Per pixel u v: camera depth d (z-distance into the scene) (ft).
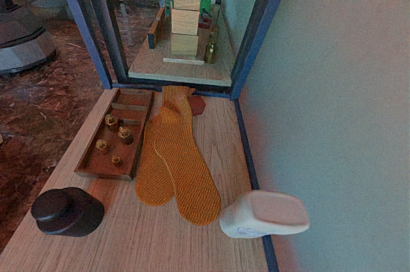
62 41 4.342
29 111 2.672
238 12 2.489
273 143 1.219
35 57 3.245
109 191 0.976
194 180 1.042
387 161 0.538
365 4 0.651
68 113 2.703
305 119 0.919
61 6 6.172
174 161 1.104
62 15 5.574
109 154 1.091
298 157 0.947
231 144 1.265
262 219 0.486
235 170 1.123
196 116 1.437
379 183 0.554
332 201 0.716
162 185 1.007
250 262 0.805
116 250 0.799
